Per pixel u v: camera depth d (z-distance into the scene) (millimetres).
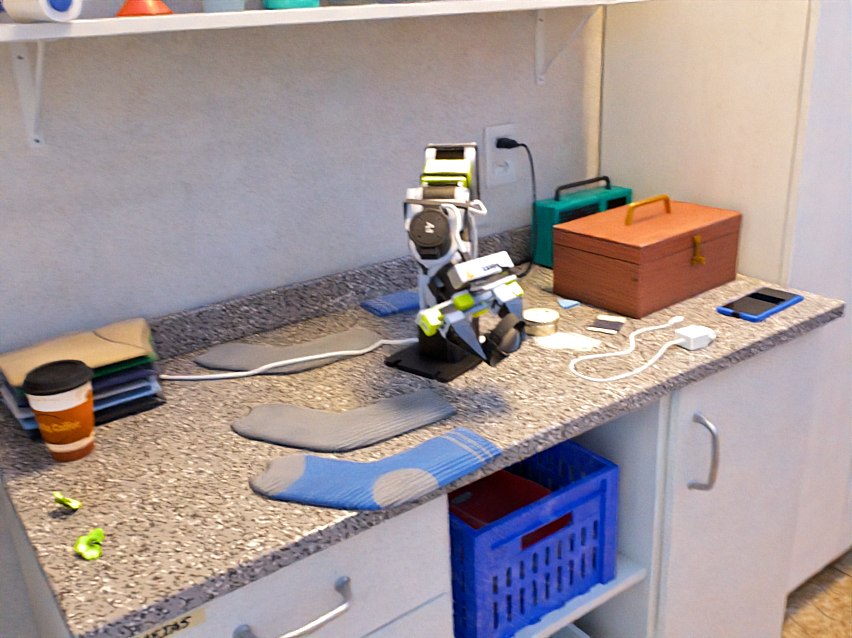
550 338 1371
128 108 1254
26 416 1102
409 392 1205
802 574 1952
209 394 1231
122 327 1258
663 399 1308
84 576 847
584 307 1499
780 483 1570
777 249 1567
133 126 1265
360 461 1031
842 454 1906
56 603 827
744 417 1429
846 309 1731
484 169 1693
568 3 1420
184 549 881
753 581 1613
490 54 1625
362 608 1014
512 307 1127
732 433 1419
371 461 1029
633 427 1371
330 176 1487
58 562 870
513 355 1313
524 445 1066
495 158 1691
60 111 1200
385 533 1004
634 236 1438
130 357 1155
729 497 1471
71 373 1042
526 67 1687
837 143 1538
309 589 956
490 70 1635
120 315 1331
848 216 1633
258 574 871
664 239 1420
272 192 1429
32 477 1033
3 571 1330
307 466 1003
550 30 1698
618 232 1466
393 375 1262
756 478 1511
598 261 1466
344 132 1480
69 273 1268
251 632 910
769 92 1503
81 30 988
